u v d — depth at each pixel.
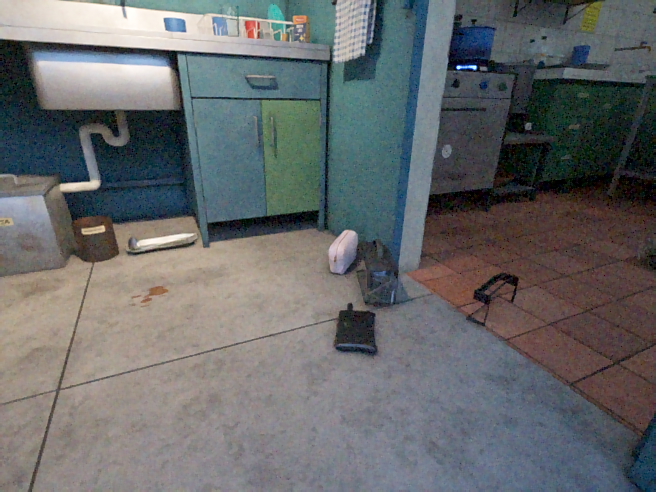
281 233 1.920
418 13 1.109
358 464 0.724
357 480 0.693
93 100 1.352
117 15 1.697
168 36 1.331
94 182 1.666
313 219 2.147
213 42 1.399
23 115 1.707
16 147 1.741
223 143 1.572
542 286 1.431
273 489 0.674
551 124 2.517
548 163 2.663
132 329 1.120
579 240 1.912
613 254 1.746
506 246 1.814
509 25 2.684
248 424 0.806
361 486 0.683
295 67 1.580
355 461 0.729
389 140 1.341
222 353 1.024
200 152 1.546
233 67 1.476
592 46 3.137
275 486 0.680
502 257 1.690
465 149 2.067
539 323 1.195
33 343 1.049
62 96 1.309
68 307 1.226
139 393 0.883
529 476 0.708
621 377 0.969
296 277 1.460
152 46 1.322
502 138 2.159
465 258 1.670
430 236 1.923
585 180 3.369
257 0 1.936
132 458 0.726
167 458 0.727
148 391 0.889
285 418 0.823
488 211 2.382
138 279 1.418
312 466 0.718
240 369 0.966
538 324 1.190
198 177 1.582
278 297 1.313
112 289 1.343
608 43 3.208
